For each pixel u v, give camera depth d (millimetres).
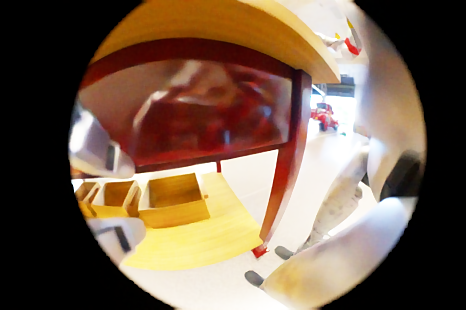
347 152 2036
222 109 108
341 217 150
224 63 90
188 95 85
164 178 485
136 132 65
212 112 103
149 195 378
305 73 142
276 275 54
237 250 284
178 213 337
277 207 237
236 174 1232
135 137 65
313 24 2161
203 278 193
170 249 210
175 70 69
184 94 82
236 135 126
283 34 62
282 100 147
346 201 142
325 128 5454
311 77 154
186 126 93
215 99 100
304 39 61
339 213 155
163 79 66
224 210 499
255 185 1047
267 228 287
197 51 71
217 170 848
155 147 81
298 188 976
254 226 410
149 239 202
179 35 51
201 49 72
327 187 927
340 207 153
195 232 337
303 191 923
